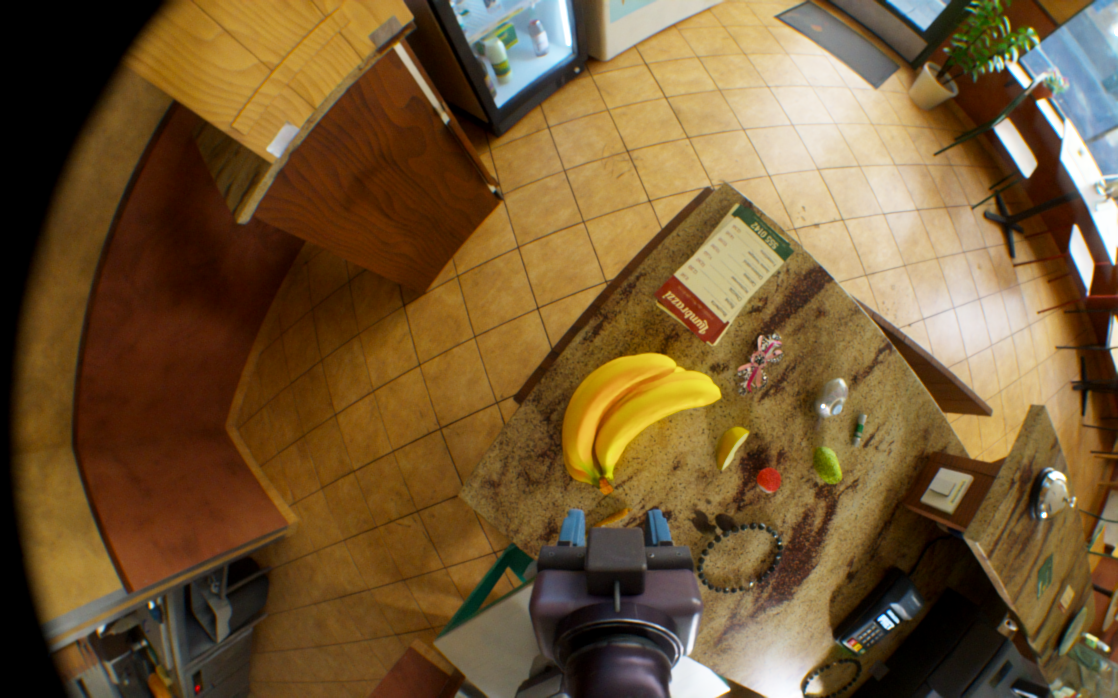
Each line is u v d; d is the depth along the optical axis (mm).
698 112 1290
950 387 687
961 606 502
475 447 1351
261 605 1218
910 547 546
